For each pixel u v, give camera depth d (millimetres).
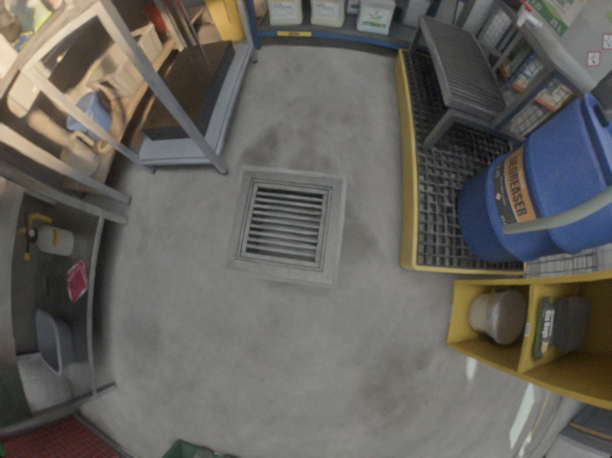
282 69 1148
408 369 776
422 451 644
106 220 961
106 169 813
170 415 721
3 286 241
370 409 737
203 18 1303
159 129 798
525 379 321
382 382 768
